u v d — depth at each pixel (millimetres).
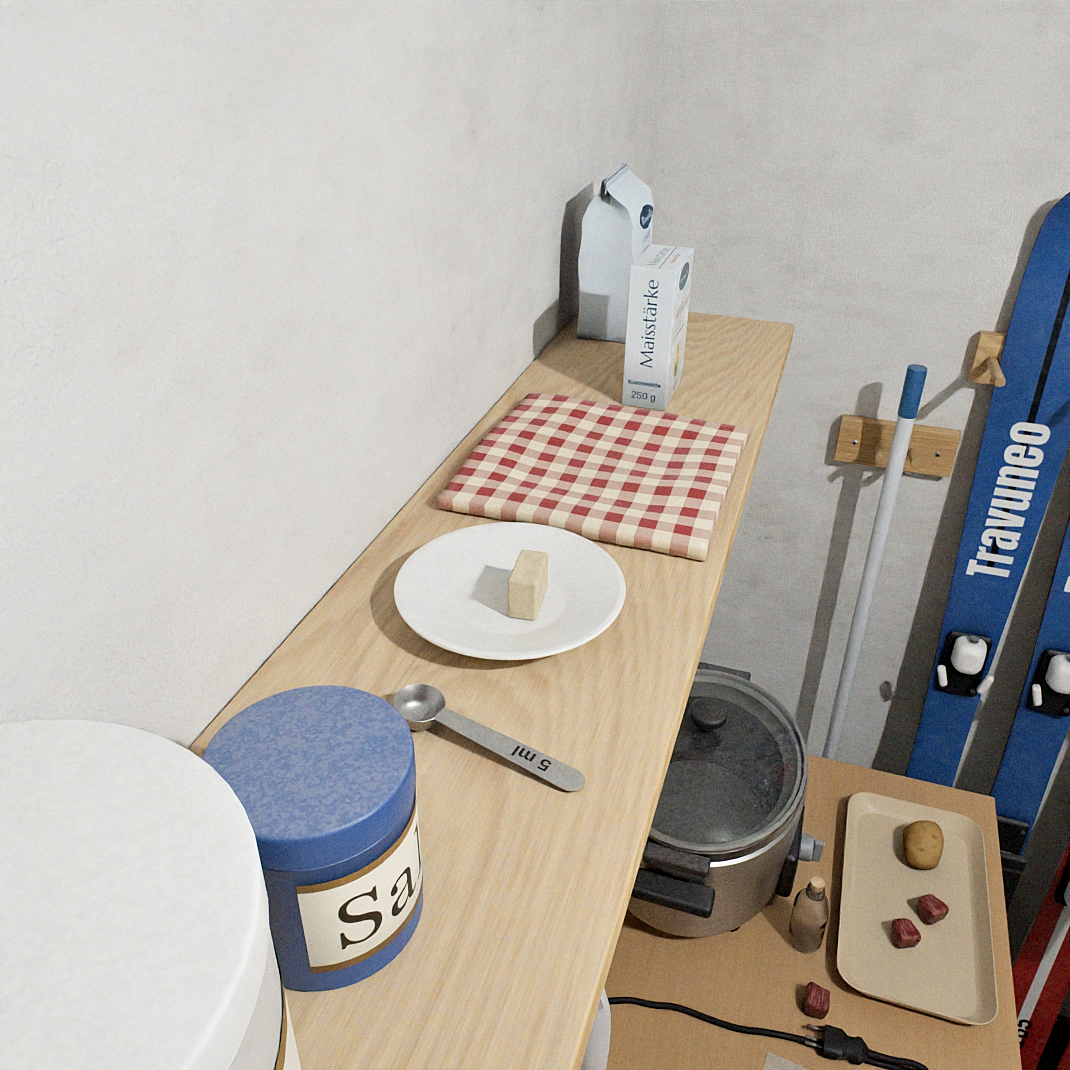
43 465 374
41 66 341
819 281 1358
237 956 207
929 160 1239
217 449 480
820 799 1298
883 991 1058
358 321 598
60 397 376
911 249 1298
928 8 1160
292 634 577
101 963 205
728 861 1014
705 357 964
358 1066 357
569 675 547
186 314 440
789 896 1166
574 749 497
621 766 487
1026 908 1793
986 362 1311
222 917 215
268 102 472
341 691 399
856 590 1580
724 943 1110
